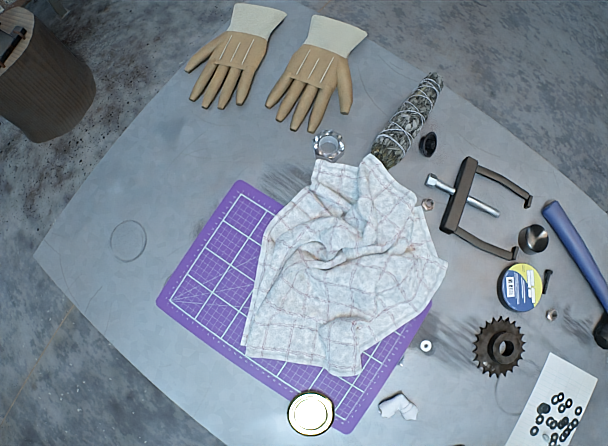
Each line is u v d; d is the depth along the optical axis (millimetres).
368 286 493
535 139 1505
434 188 588
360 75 638
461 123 611
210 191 603
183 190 606
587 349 516
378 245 536
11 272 1479
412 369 531
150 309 566
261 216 587
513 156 595
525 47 1616
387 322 541
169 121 635
